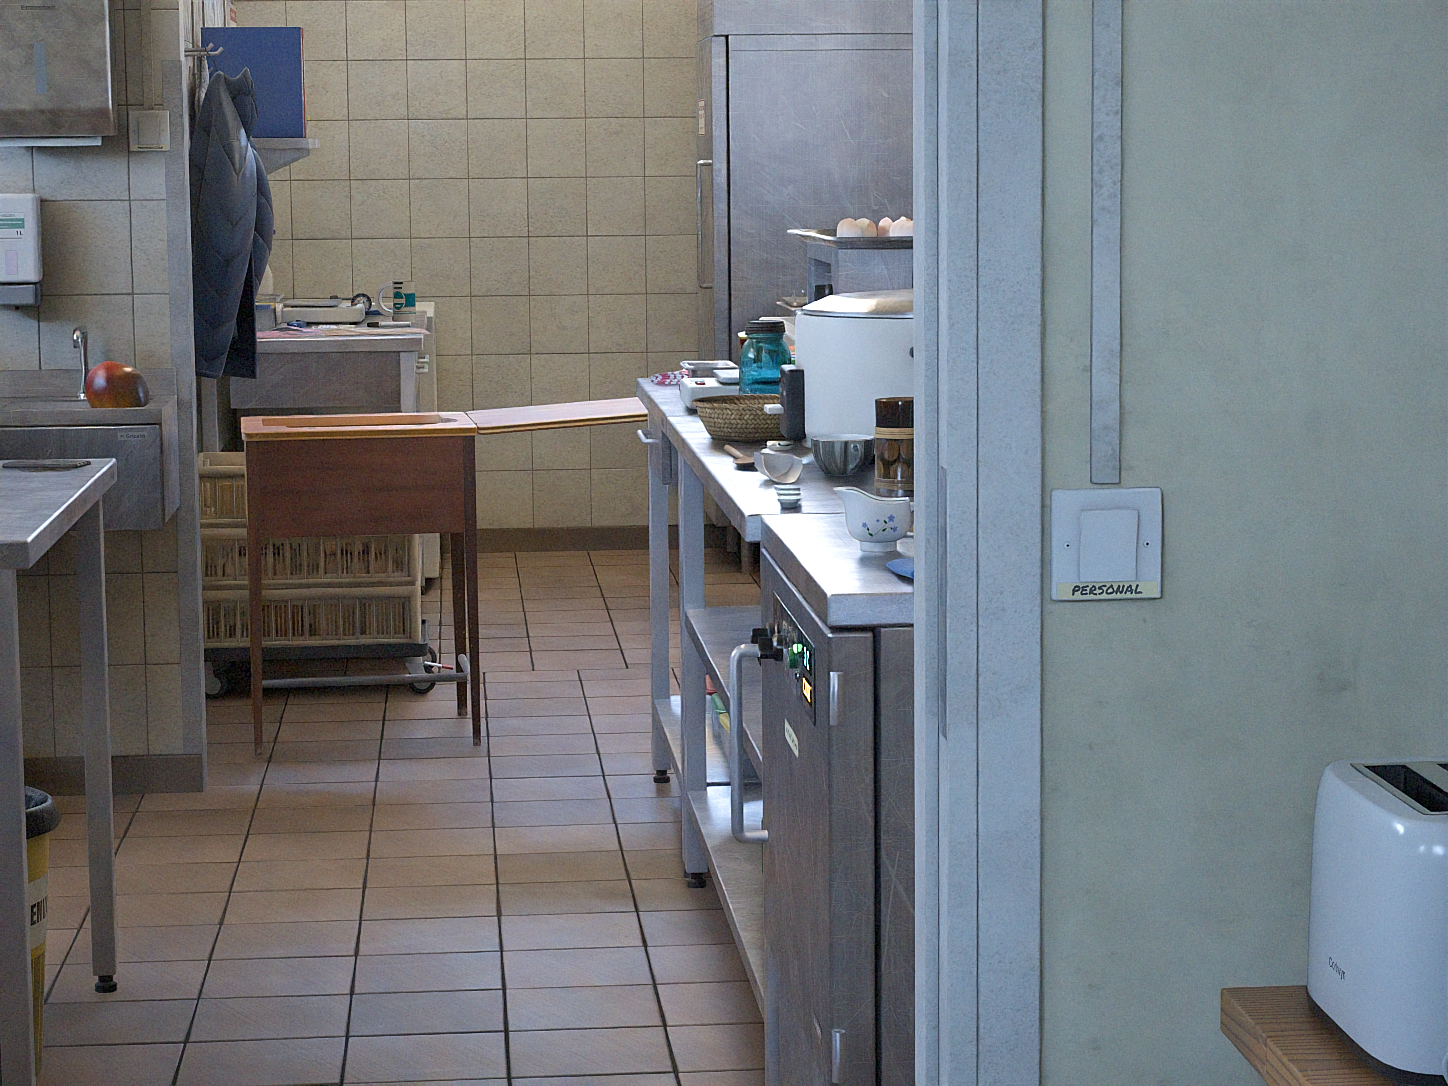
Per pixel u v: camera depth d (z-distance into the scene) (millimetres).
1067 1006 2462
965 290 2373
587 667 8535
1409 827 2163
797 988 3968
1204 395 2412
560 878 6079
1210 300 2403
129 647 6880
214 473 8005
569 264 10876
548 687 8227
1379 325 2417
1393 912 2171
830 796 3589
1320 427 2423
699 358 10858
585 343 10914
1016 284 2376
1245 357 2411
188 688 6900
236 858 6274
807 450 5232
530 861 6228
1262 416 2418
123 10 6713
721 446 5316
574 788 6932
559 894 5949
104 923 5264
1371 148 2399
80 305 6779
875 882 3652
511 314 10880
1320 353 2416
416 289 10840
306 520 7298
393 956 5506
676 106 10841
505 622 9357
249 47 8998
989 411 2386
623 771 7109
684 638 5921
